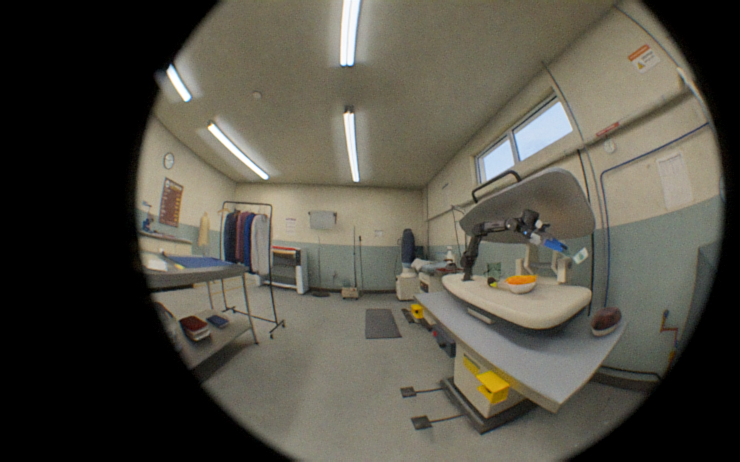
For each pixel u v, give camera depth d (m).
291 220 3.737
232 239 1.321
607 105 0.713
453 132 2.429
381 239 4.376
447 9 0.765
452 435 0.401
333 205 4.179
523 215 0.747
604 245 0.757
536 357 0.400
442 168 3.651
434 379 1.043
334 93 1.524
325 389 0.705
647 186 0.519
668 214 0.368
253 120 1.498
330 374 0.920
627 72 0.455
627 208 0.663
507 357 0.450
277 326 1.329
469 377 0.770
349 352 1.371
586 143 0.896
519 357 0.431
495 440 0.299
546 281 0.980
